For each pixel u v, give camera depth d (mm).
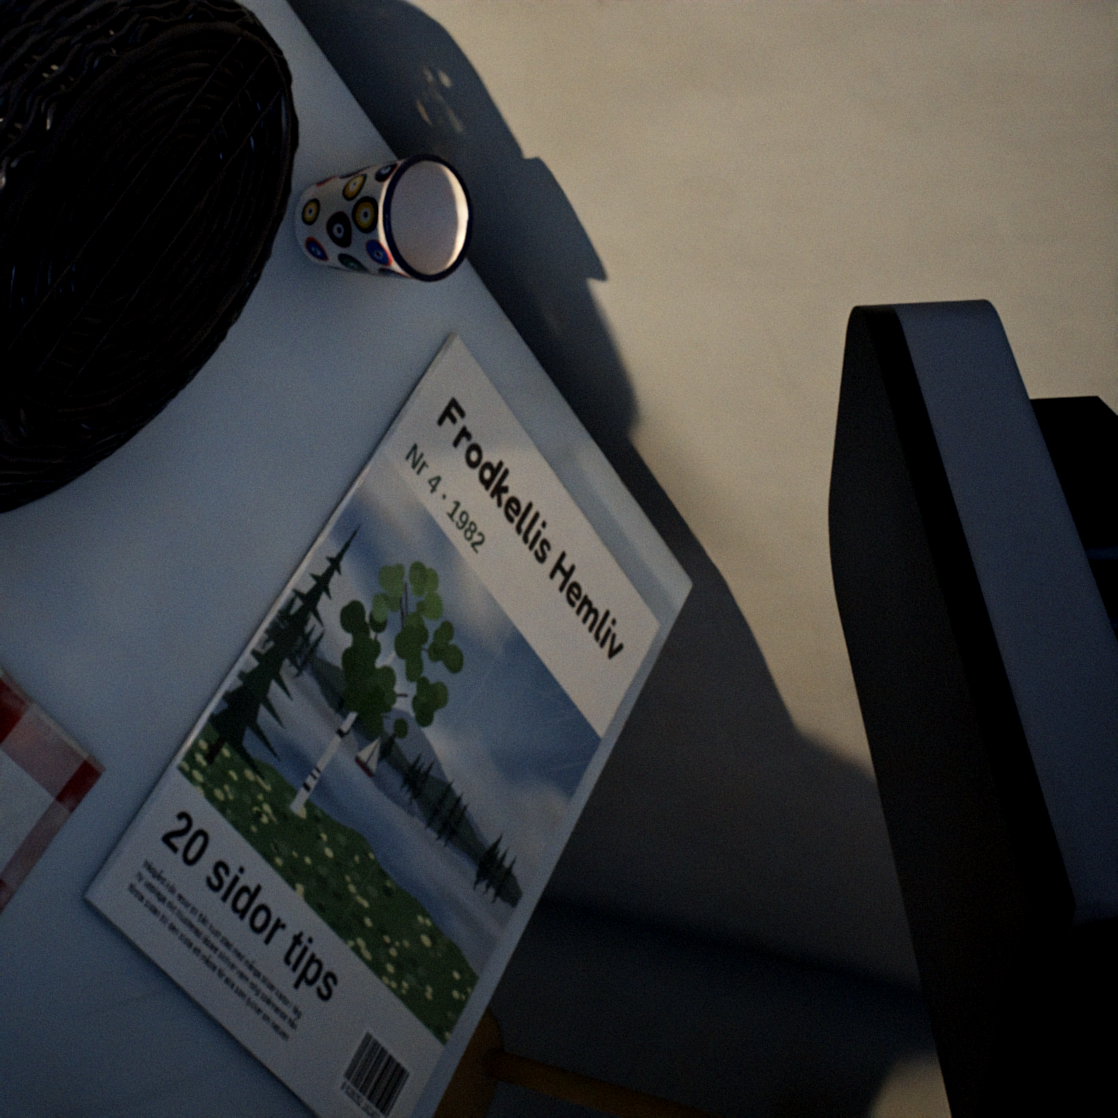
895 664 95
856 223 748
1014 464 89
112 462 704
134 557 711
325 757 774
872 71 684
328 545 779
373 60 819
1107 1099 70
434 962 817
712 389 880
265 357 762
